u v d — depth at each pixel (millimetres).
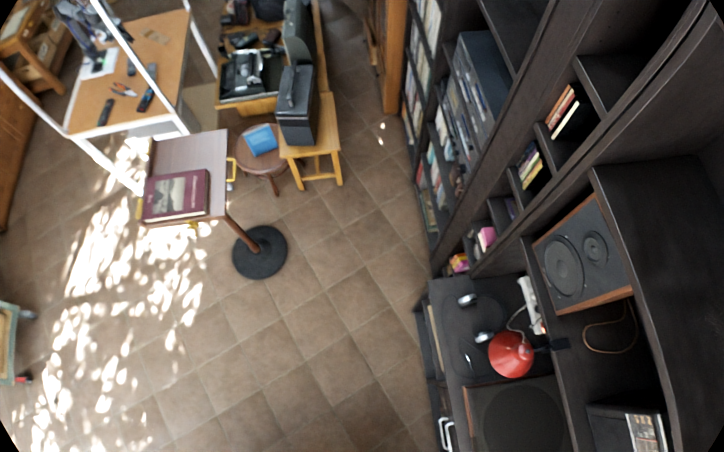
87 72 1861
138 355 2098
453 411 1254
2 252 2398
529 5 964
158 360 2086
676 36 386
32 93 2901
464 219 1436
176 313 2197
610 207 594
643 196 600
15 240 2434
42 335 2149
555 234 822
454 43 1384
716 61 381
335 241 2352
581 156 642
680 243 563
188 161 1420
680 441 444
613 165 626
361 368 2045
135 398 1999
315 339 2115
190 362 2079
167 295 2244
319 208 2450
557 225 808
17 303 2238
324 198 2478
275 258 2285
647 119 501
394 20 1978
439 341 1352
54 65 2940
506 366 872
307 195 2492
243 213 2453
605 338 854
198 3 3395
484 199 1178
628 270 562
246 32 2474
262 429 1929
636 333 851
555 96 723
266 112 2771
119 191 2560
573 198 763
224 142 1450
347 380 2022
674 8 514
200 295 2239
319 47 2383
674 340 502
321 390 2006
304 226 2401
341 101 2807
